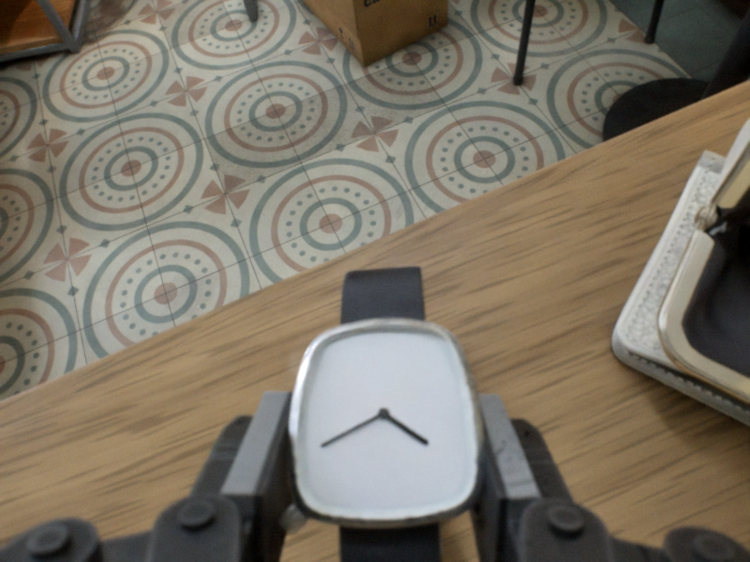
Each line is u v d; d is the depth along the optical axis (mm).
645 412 164
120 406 179
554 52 1497
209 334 189
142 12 1740
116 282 1267
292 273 1239
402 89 1478
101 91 1580
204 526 77
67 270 1295
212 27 1672
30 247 1337
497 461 95
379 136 1407
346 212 1304
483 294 187
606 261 189
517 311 183
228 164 1406
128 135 1487
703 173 192
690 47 1466
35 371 1178
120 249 1310
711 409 163
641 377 170
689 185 190
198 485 94
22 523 164
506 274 190
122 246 1314
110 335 1204
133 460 171
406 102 1454
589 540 76
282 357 183
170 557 72
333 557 153
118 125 1508
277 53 1589
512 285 188
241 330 189
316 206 1320
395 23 1471
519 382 172
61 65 1653
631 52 1474
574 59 1478
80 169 1444
